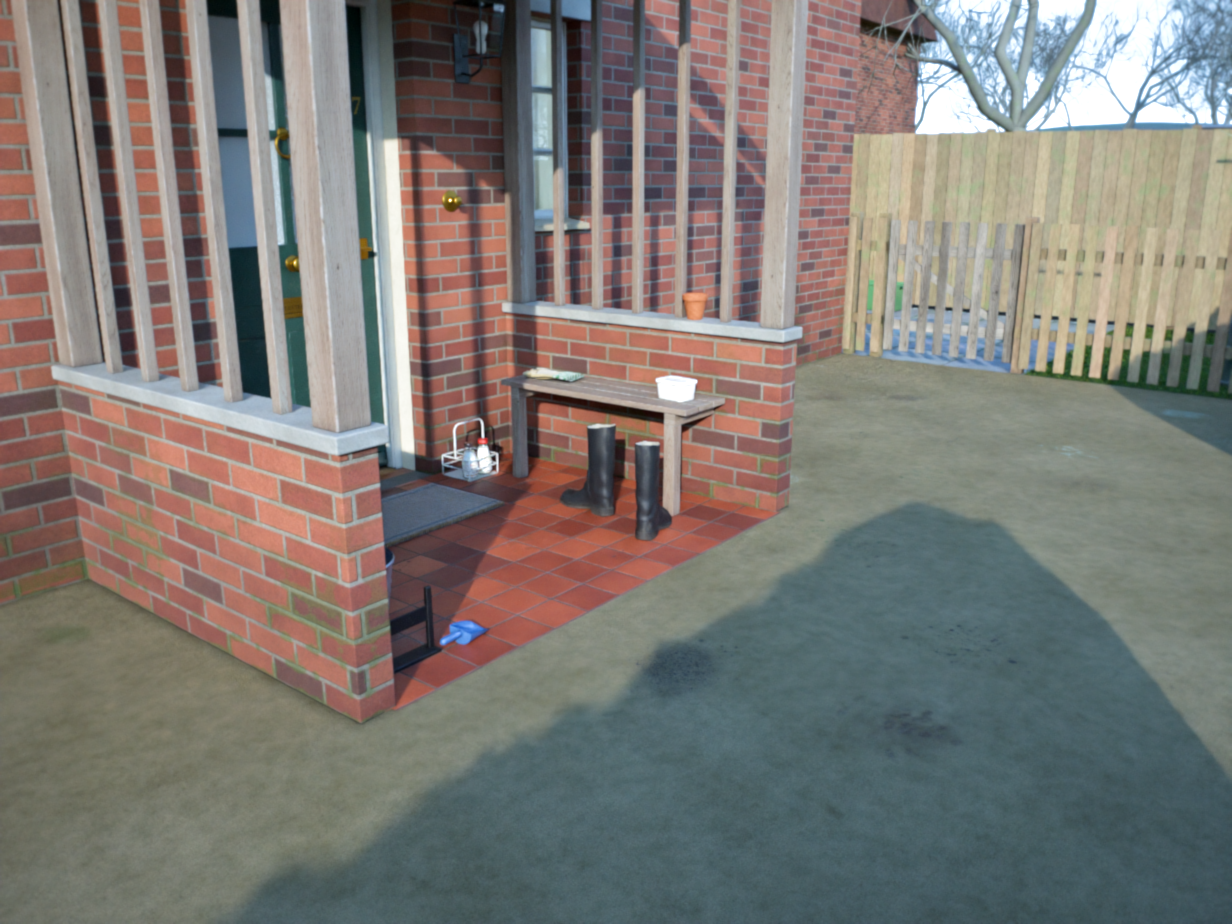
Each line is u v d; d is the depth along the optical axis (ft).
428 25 13.381
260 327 13.100
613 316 14.084
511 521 12.867
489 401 15.581
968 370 23.110
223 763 7.485
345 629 7.879
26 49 9.315
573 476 14.818
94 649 9.308
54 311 10.121
